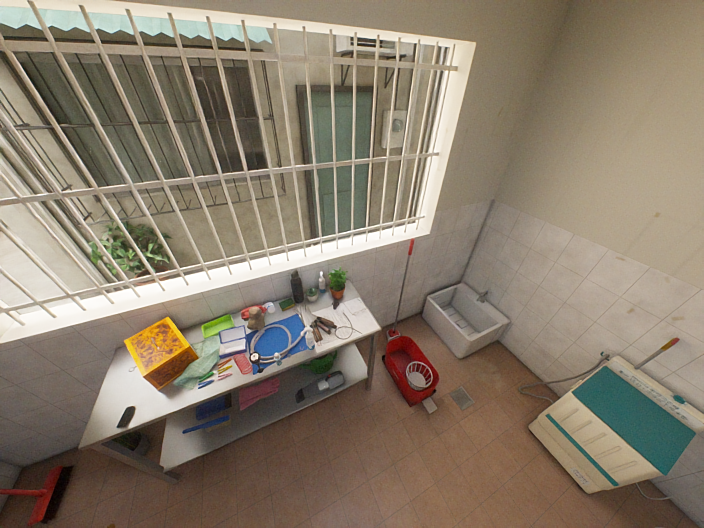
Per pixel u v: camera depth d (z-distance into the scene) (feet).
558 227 5.436
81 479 4.830
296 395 5.532
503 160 6.003
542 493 4.790
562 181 5.151
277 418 5.234
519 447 5.428
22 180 6.618
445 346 7.580
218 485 4.827
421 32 3.569
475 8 3.697
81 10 2.370
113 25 5.123
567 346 5.870
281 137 8.997
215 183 9.196
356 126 9.842
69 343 3.918
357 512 4.552
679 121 3.566
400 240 6.059
